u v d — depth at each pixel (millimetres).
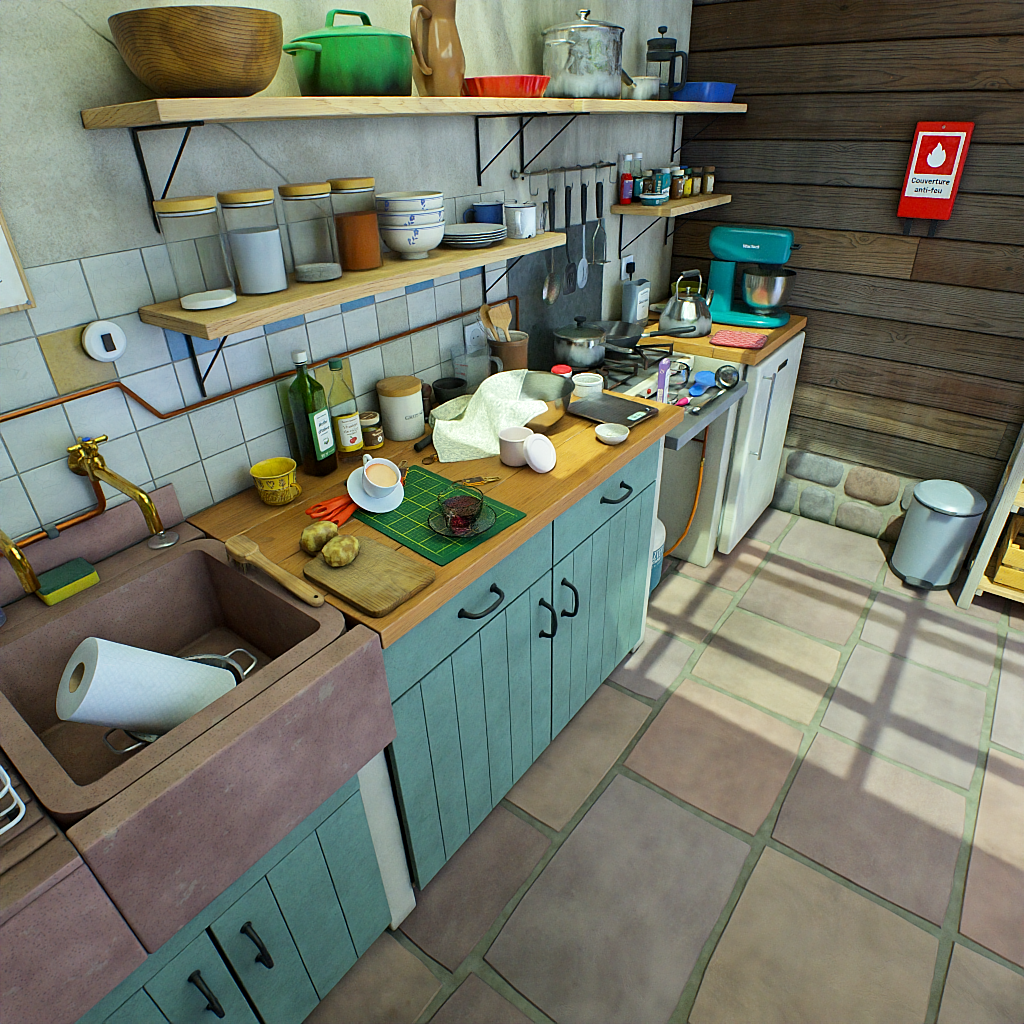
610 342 2234
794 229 2515
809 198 2437
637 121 2325
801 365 2725
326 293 1226
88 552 1237
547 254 2129
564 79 1723
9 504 1112
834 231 2435
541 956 1447
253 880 1035
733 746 1925
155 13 882
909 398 2524
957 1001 1328
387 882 1408
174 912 877
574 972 1417
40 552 1167
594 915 1522
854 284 2470
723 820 1722
